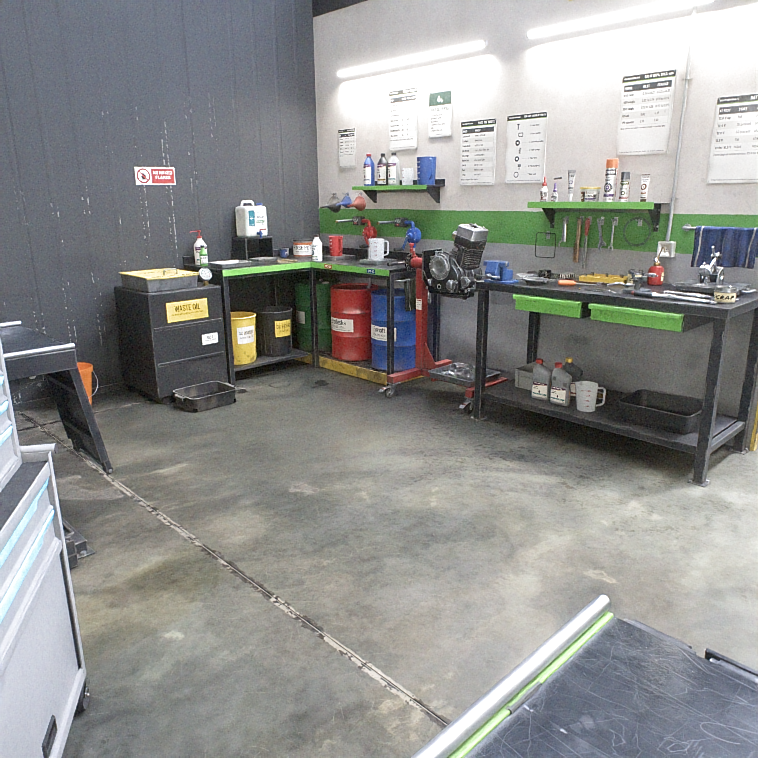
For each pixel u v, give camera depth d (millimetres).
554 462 3380
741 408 3429
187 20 4560
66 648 1676
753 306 3084
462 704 1789
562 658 779
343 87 5175
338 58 5150
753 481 3136
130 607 2226
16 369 2259
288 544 2615
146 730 1713
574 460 3402
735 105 3230
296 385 4785
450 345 4906
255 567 2457
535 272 4035
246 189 5148
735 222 3339
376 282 5351
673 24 3362
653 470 3271
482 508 2896
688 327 3070
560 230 4059
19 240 4093
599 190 3722
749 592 2273
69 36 4065
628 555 2511
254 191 5202
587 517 2807
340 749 1649
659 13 3400
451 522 2776
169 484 3169
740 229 3254
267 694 1832
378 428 3894
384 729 1709
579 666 771
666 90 3446
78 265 4371
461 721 663
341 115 5255
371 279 5197
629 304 3169
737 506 2890
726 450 3512
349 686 1859
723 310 2865
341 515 2847
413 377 4553
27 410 4288
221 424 3989
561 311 3455
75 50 4104
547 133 3991
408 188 4628
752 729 679
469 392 4094
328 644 2033
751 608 2186
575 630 803
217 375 4608
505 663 1943
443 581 2356
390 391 4438
